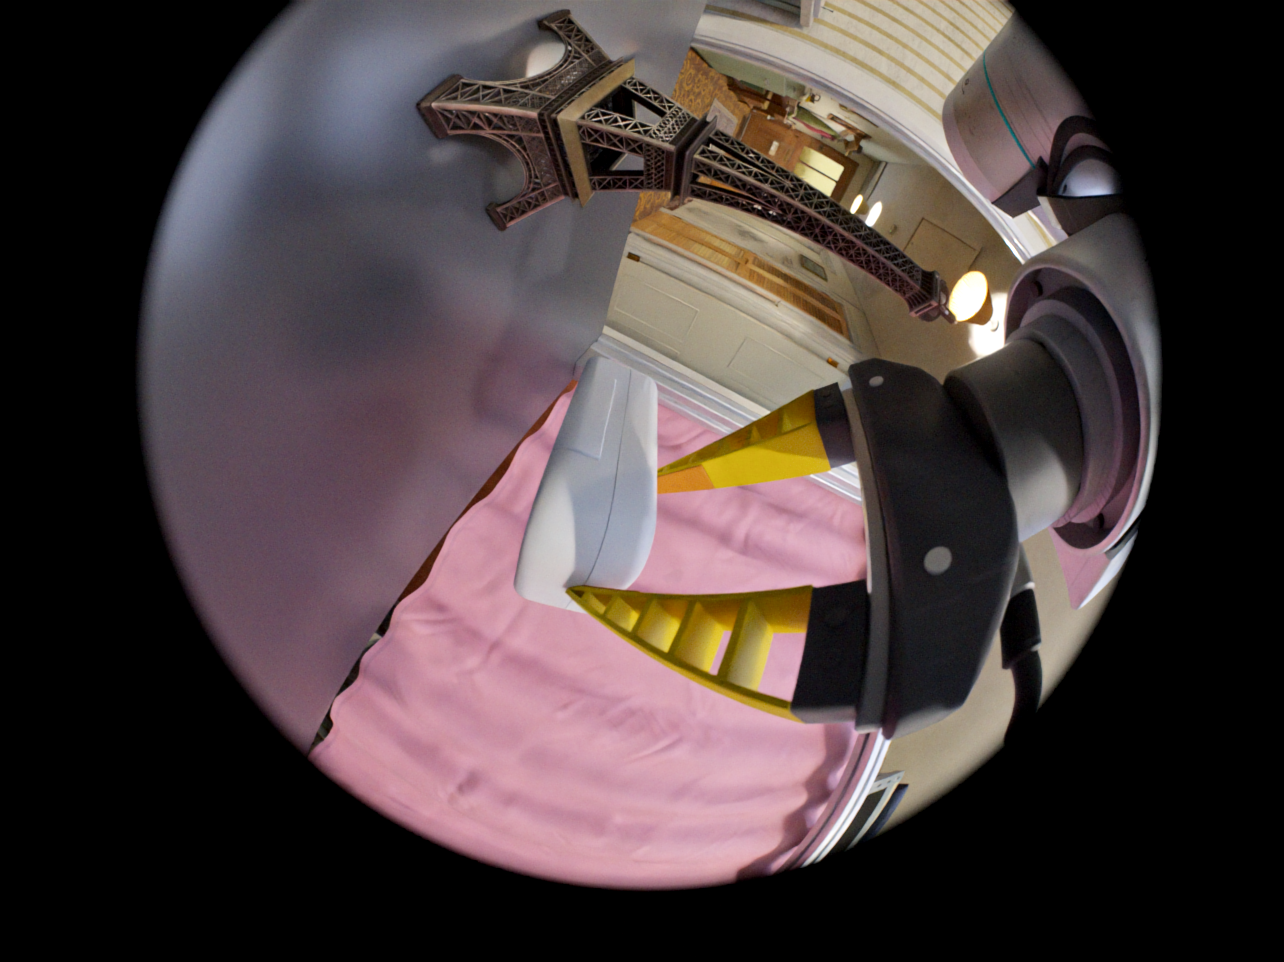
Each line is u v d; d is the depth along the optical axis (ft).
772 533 1.313
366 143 0.207
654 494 0.388
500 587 0.852
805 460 0.382
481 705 0.535
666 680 0.766
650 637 0.227
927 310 0.349
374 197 0.268
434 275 0.456
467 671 0.589
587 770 0.434
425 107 0.240
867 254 0.349
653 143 0.339
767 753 0.525
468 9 0.171
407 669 0.507
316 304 0.251
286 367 0.226
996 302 3.302
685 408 1.539
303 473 0.282
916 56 0.871
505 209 0.502
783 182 0.349
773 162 0.354
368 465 0.447
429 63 0.201
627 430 0.459
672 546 1.164
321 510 0.327
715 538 1.213
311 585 0.279
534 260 0.737
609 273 1.282
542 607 0.845
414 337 0.474
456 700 0.509
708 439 1.568
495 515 1.042
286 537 0.232
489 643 0.730
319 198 0.188
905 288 0.352
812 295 8.432
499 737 0.450
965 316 3.656
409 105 0.225
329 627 0.309
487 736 0.432
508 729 0.496
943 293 0.337
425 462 0.645
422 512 0.692
